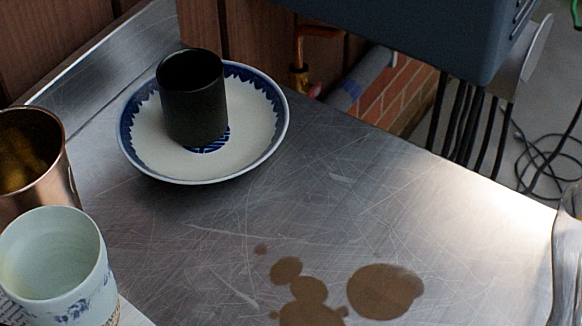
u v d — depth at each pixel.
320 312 0.506
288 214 0.568
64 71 0.586
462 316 0.501
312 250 0.544
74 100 0.612
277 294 0.518
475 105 0.965
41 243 0.462
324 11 0.776
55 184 0.467
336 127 0.632
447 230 0.554
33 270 0.467
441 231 0.553
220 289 0.521
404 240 0.549
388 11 0.723
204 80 0.607
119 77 0.655
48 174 0.455
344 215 0.566
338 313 0.505
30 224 0.450
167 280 0.526
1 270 0.426
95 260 0.475
